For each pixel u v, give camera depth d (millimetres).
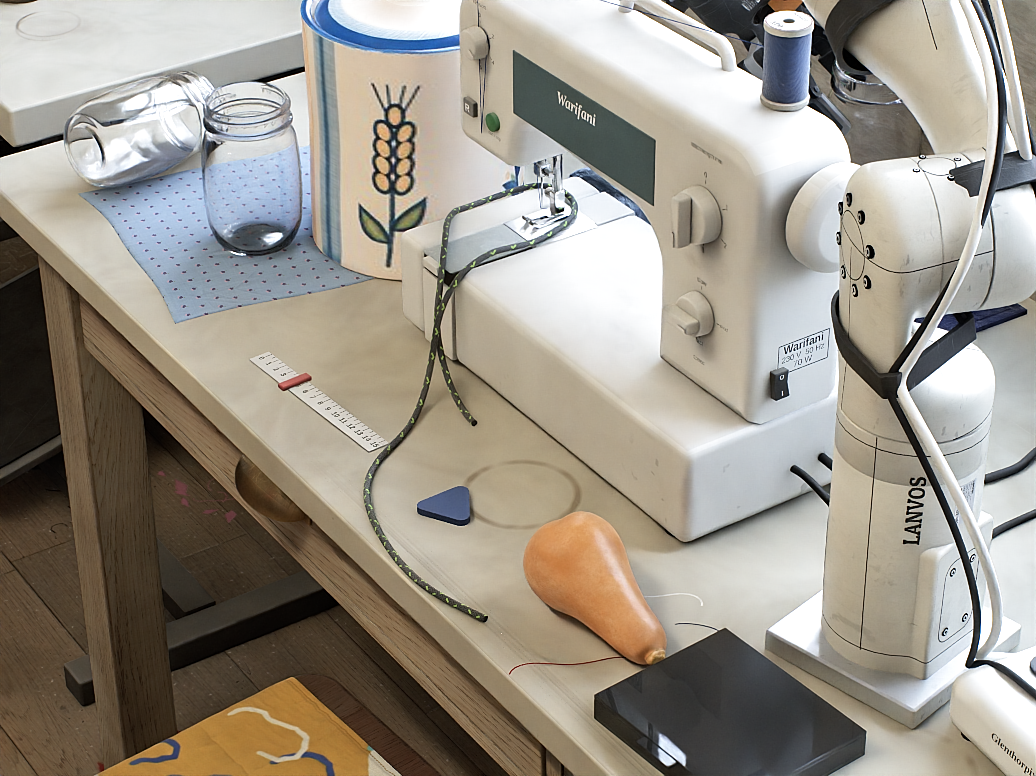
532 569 1594
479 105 1819
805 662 1565
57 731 2690
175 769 1954
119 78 2308
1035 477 1749
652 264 1837
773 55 1583
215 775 1947
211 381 1865
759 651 1588
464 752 2656
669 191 1639
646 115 1634
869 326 1420
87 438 2250
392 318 1940
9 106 2260
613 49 1686
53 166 2160
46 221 2077
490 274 1826
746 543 1686
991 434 1795
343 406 1834
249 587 2903
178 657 2767
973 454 1470
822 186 1554
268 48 2381
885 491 1474
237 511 3032
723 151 1574
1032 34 1937
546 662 1581
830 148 1582
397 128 1913
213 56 2351
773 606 1627
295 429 1809
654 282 1814
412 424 1806
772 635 1578
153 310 1953
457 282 1821
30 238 2093
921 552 1493
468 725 1754
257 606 2815
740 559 1671
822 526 1702
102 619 2373
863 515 1492
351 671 2771
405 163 1929
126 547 2334
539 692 1556
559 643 1597
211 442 2007
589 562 1579
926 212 1381
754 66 1901
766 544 1685
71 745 2671
